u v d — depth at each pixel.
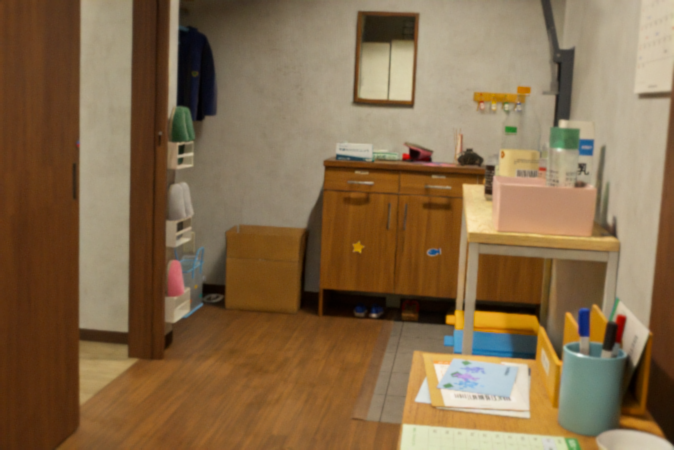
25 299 2.481
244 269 4.628
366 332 4.334
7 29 2.284
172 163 3.663
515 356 2.337
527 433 1.035
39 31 2.461
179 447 2.804
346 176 4.468
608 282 1.722
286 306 4.632
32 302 2.525
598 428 1.031
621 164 1.752
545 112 4.636
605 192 1.914
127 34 3.741
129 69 3.761
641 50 1.581
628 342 1.166
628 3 1.775
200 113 4.802
